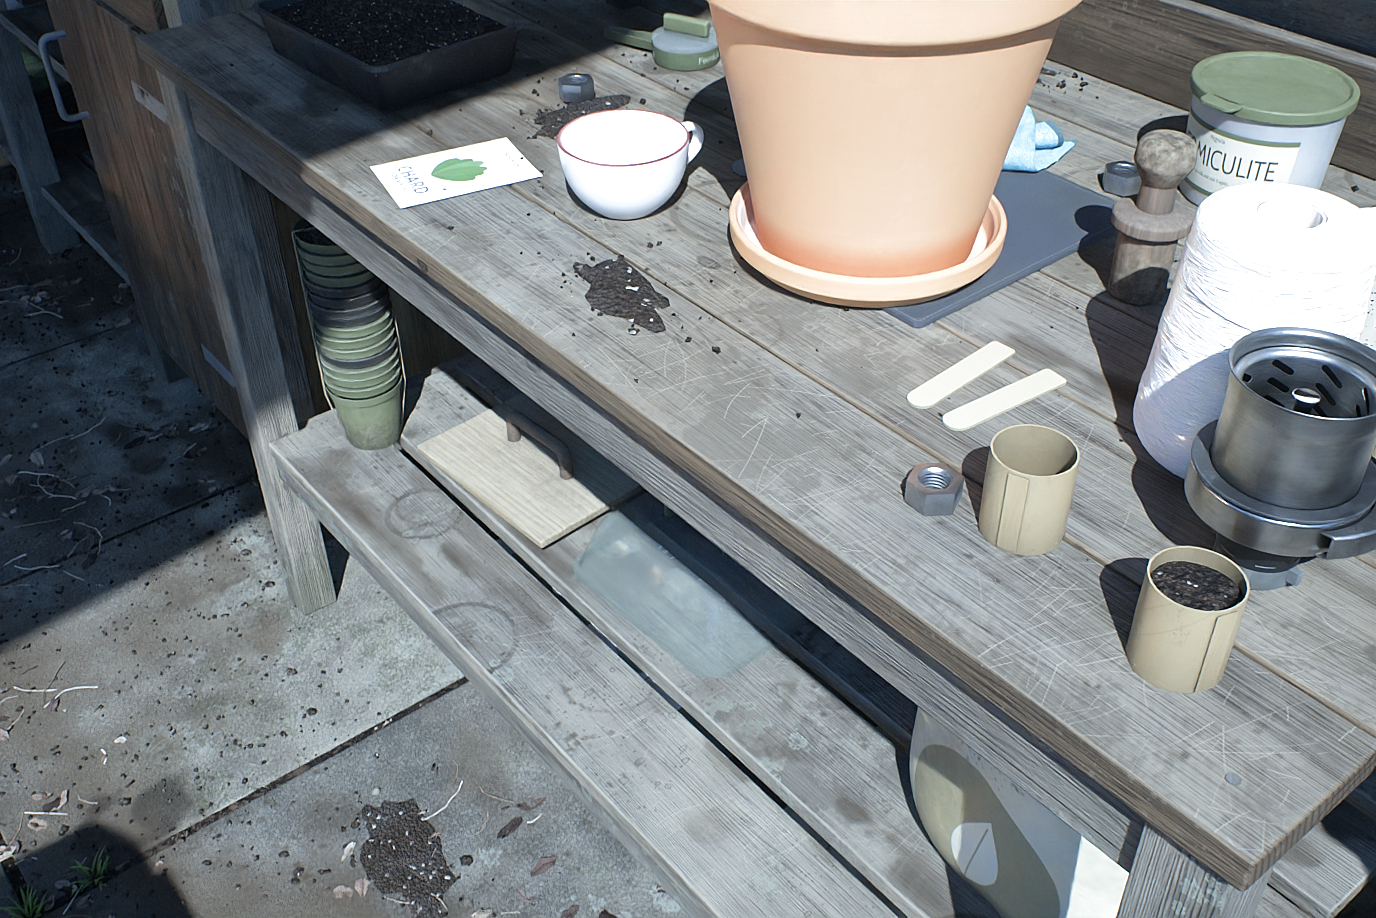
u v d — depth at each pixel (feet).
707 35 4.428
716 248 3.531
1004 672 2.362
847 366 3.102
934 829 3.880
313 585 6.169
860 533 2.651
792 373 3.082
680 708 5.358
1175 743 2.236
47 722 5.750
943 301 3.285
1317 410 2.468
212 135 4.691
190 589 6.380
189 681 5.927
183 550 6.594
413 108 4.233
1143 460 2.822
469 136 4.065
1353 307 2.486
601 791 4.218
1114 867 3.399
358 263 5.035
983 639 2.425
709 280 3.405
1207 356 2.581
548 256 3.506
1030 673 2.360
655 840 4.072
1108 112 4.163
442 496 5.344
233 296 5.225
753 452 2.855
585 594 4.905
